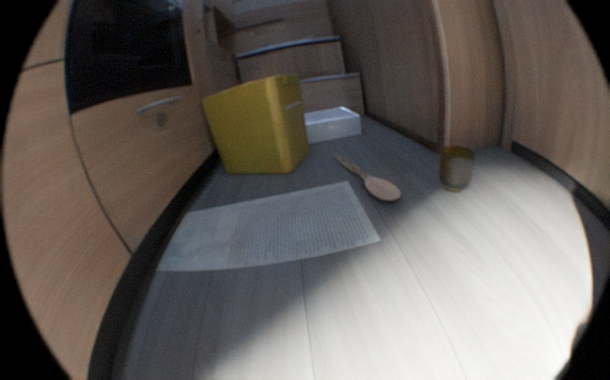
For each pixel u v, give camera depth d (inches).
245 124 20.88
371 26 25.64
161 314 8.13
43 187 2.55
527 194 10.90
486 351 3.80
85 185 5.92
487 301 5.99
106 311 5.55
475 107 17.77
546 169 11.85
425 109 20.45
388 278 9.44
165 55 17.53
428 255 9.99
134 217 10.12
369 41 28.62
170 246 14.11
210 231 15.49
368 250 11.51
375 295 8.73
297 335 7.46
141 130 11.88
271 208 17.25
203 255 12.97
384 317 7.52
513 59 12.18
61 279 2.52
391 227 12.79
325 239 13.01
